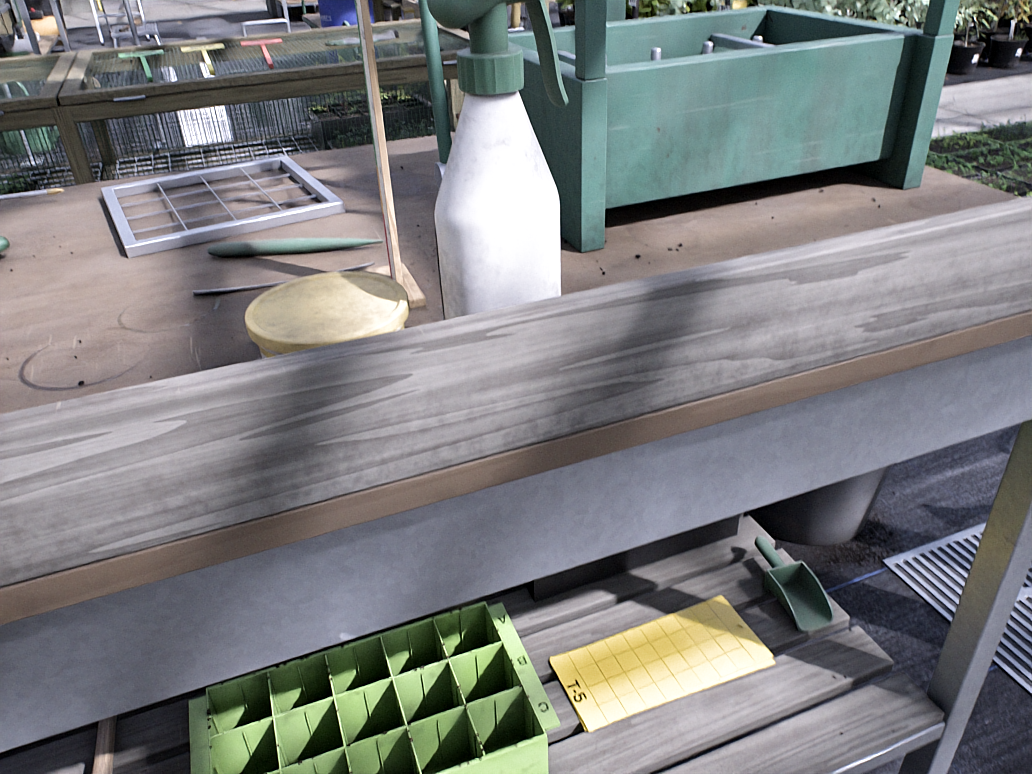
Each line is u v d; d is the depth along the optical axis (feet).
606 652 3.624
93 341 2.103
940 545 5.255
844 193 2.852
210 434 1.354
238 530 1.467
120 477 1.331
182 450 1.349
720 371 1.732
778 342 1.756
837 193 2.855
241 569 1.639
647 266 2.376
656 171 2.525
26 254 2.653
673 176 2.558
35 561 1.346
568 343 1.544
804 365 1.822
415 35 9.021
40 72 7.268
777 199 2.826
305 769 2.901
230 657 1.739
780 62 2.505
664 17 3.192
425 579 1.845
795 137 2.662
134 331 2.143
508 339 1.488
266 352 1.643
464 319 1.480
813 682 3.464
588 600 3.911
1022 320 2.047
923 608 4.830
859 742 3.217
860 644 3.625
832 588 4.990
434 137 3.718
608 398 1.649
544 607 3.883
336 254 2.549
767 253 1.685
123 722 3.427
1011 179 10.925
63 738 3.435
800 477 2.185
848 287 1.756
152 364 1.985
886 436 2.242
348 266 2.463
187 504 1.402
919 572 5.074
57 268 2.540
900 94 2.740
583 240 2.457
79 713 1.660
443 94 2.727
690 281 1.586
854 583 5.018
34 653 1.552
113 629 1.593
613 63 3.152
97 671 1.626
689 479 2.020
